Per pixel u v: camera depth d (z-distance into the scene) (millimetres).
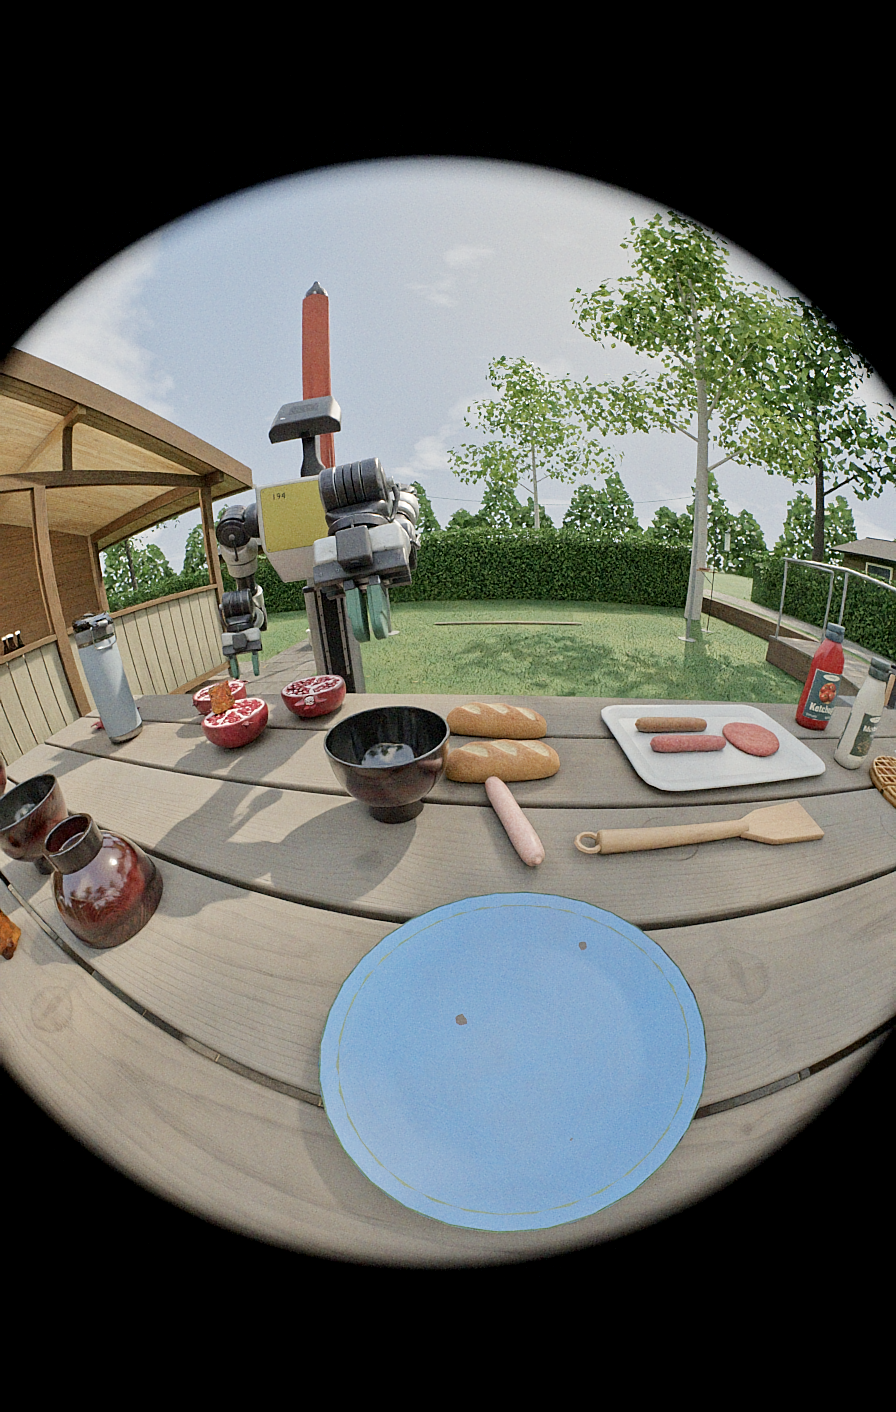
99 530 2878
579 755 438
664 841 273
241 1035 154
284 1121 106
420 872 293
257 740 527
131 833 325
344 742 369
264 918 246
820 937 146
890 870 160
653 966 167
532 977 186
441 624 4748
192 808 374
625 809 339
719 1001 143
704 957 177
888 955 92
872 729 272
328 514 345
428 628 4599
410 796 312
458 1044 150
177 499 2665
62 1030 106
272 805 382
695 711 498
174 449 1961
